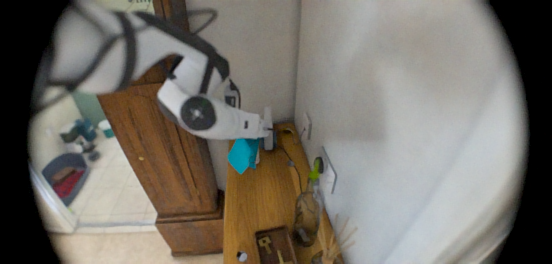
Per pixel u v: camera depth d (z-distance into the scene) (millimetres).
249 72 1033
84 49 199
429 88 279
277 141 1087
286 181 876
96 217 1754
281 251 644
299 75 1013
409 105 323
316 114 800
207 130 408
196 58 395
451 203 236
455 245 244
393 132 369
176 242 1425
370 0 391
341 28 531
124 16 252
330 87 643
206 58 417
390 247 392
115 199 1927
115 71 249
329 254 506
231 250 648
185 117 396
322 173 748
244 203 789
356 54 472
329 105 663
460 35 220
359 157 499
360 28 442
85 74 207
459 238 232
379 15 370
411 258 308
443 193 248
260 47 971
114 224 1712
